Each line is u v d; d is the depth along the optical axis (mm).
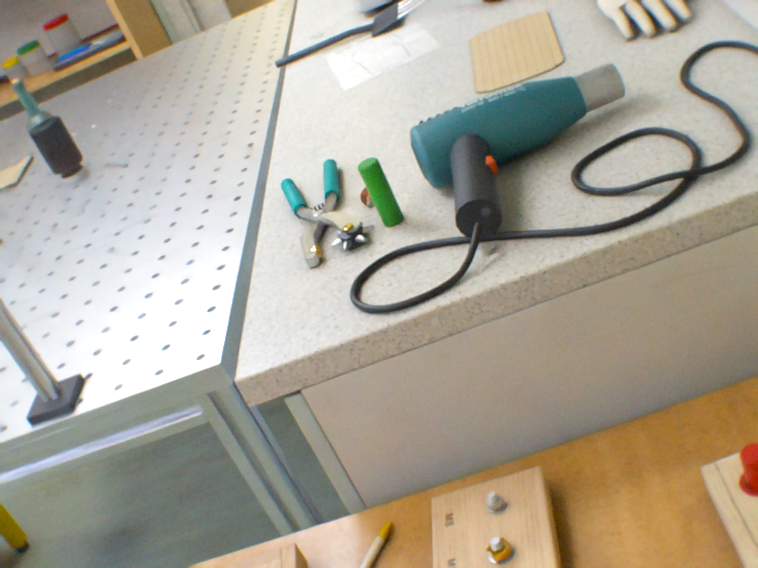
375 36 1622
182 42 2535
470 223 931
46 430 1172
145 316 1303
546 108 1024
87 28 3301
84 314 1386
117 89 2399
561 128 1041
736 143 913
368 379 922
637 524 813
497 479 885
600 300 887
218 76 2123
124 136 2035
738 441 841
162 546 2289
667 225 853
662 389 936
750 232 857
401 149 1203
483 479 930
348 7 1841
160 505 2423
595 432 922
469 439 958
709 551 761
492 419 947
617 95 1045
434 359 913
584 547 815
